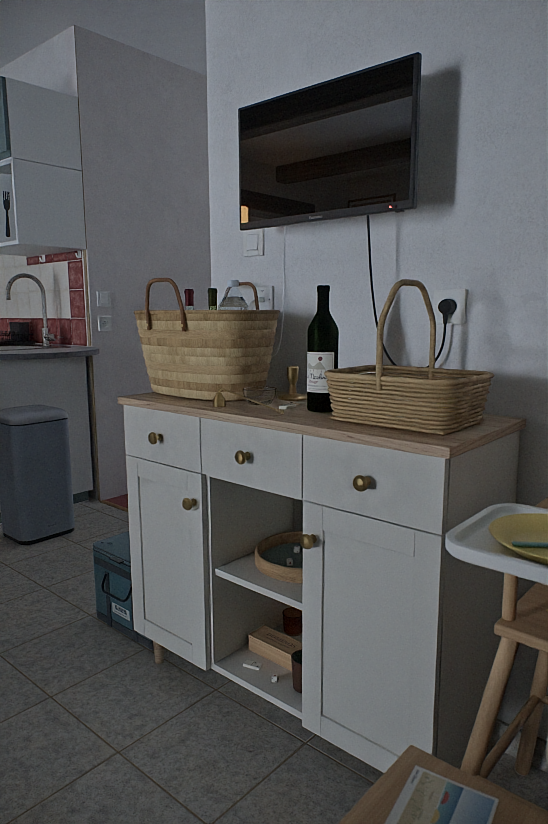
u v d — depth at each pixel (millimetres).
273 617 1820
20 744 1534
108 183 3332
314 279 1712
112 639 2025
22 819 1307
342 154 1444
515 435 1345
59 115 3085
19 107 2930
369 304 1603
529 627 987
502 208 1344
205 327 1560
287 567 1514
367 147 1397
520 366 1363
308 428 1275
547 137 1265
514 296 1351
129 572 1978
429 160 1442
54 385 3250
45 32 3176
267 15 1702
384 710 1259
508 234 1343
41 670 1851
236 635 1701
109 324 3420
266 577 1550
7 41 3279
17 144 2941
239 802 1350
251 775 1429
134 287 3533
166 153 3601
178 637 1706
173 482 1626
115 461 3564
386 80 1345
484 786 753
